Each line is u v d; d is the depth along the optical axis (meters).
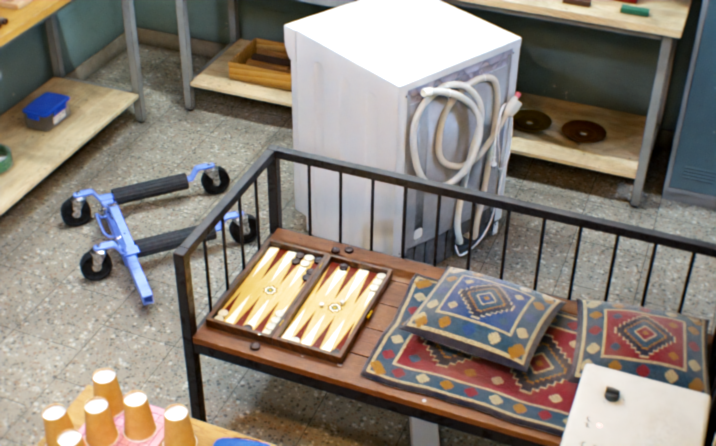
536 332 2.940
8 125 4.625
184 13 4.772
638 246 4.197
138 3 5.559
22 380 3.526
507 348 2.876
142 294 3.778
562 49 4.780
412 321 2.988
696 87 4.146
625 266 4.088
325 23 3.835
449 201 3.925
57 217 4.321
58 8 4.066
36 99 4.642
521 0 4.094
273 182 3.405
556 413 2.793
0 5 3.997
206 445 2.659
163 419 2.727
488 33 3.779
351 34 3.759
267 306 3.150
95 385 2.683
